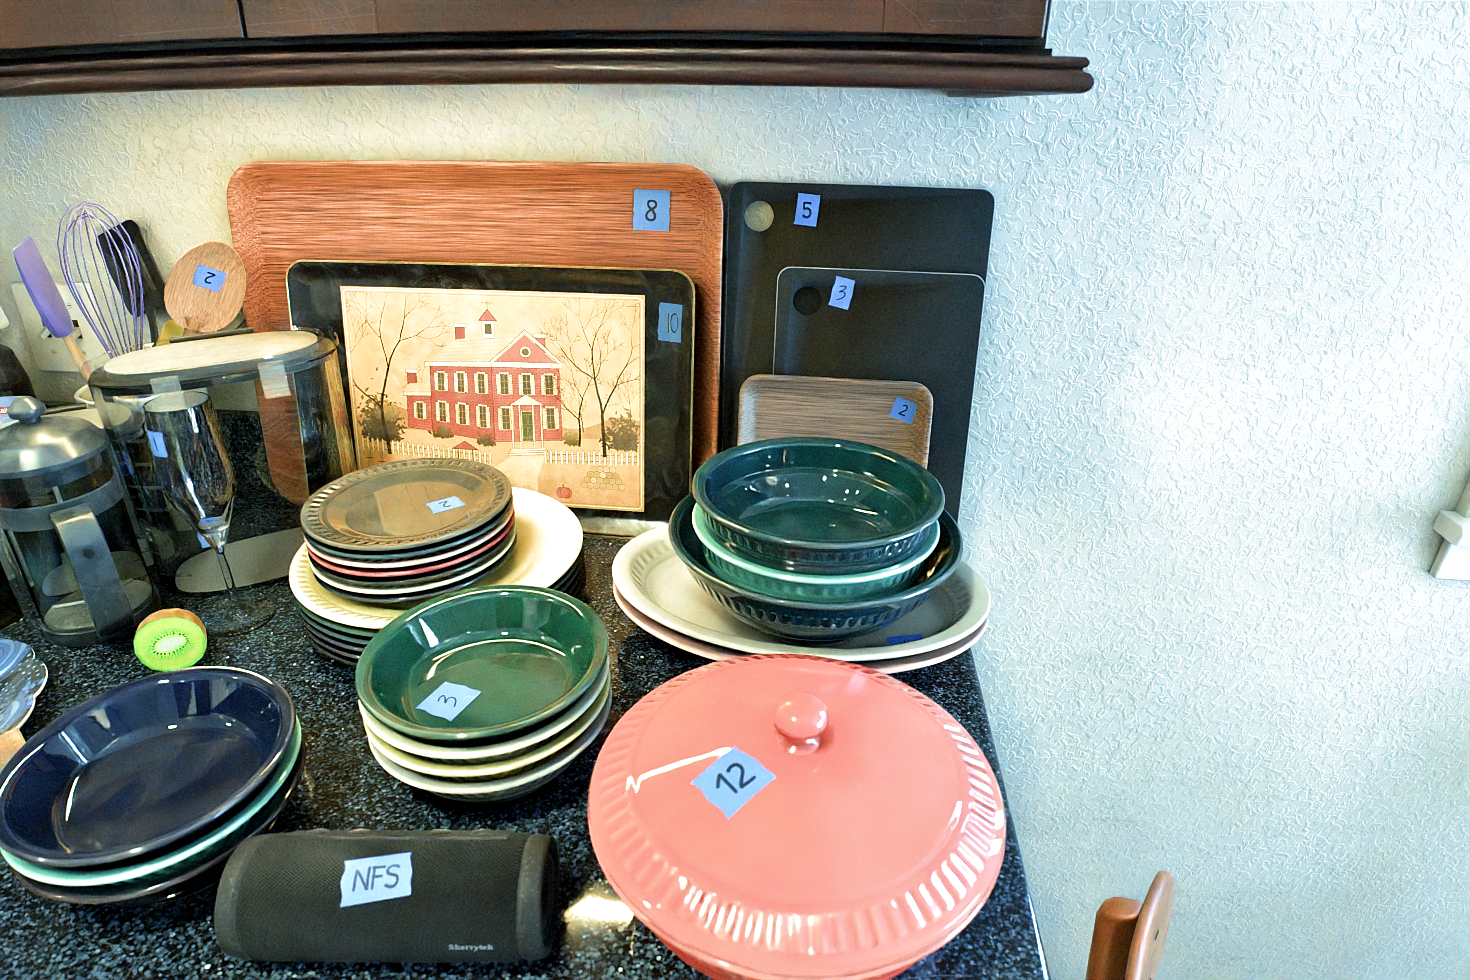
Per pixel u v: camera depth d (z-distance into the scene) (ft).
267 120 2.728
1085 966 4.147
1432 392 2.681
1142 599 3.160
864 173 2.599
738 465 2.438
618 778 1.458
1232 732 3.391
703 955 1.201
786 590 2.020
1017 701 3.441
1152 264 2.616
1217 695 3.317
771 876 1.249
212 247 2.636
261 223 2.855
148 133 2.790
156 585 2.646
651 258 2.751
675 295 2.767
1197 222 2.543
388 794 1.868
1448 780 3.381
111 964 1.458
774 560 2.000
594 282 2.781
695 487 2.191
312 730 2.052
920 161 2.563
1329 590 3.051
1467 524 2.760
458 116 2.658
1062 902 3.951
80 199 2.925
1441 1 2.194
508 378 2.917
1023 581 3.184
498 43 1.635
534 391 2.920
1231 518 2.969
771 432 2.822
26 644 2.197
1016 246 2.642
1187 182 2.496
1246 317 2.652
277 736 1.675
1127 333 2.722
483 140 2.684
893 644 2.118
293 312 2.884
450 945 1.392
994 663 3.369
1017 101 2.455
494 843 1.480
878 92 2.490
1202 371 2.747
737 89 2.531
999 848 1.360
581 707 1.771
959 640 2.212
